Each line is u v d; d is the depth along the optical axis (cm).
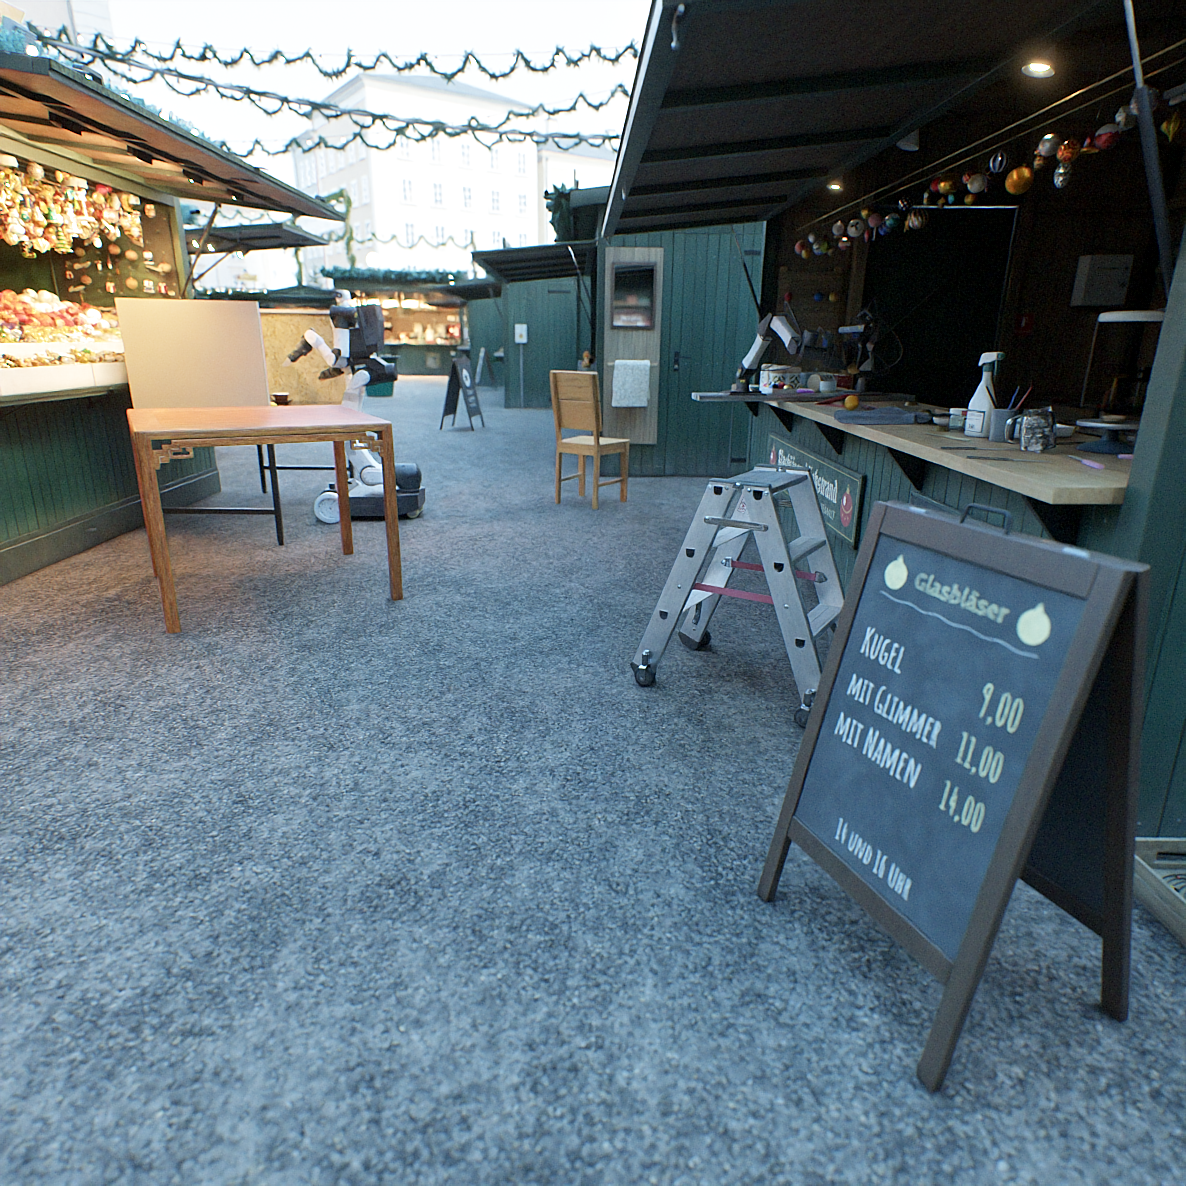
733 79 221.9
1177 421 169.7
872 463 336.3
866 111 274.5
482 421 1107.5
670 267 681.8
